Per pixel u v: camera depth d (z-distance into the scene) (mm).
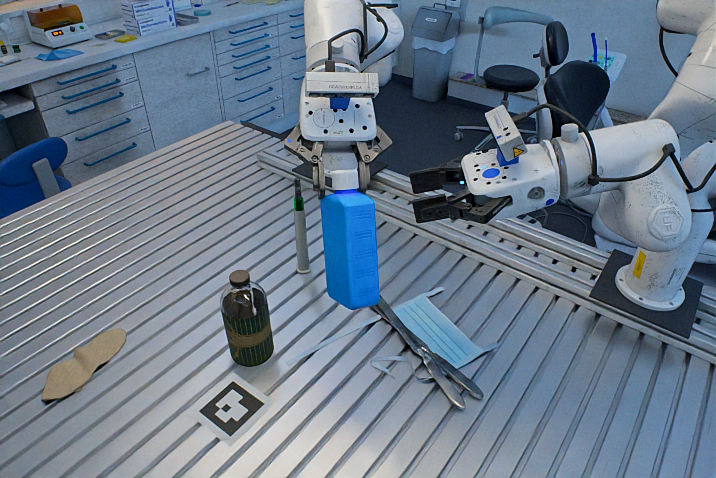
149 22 2401
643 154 540
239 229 1150
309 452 708
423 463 696
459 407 757
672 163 539
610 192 631
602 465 693
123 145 2466
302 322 912
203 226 1148
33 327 886
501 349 867
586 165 551
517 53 3656
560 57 1970
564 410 768
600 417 757
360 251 611
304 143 681
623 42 3198
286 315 926
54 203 1225
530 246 1093
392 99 4043
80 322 899
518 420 753
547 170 555
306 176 1252
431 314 925
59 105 2133
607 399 784
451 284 1002
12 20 2284
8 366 813
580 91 2133
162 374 821
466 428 742
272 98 3215
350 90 602
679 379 830
